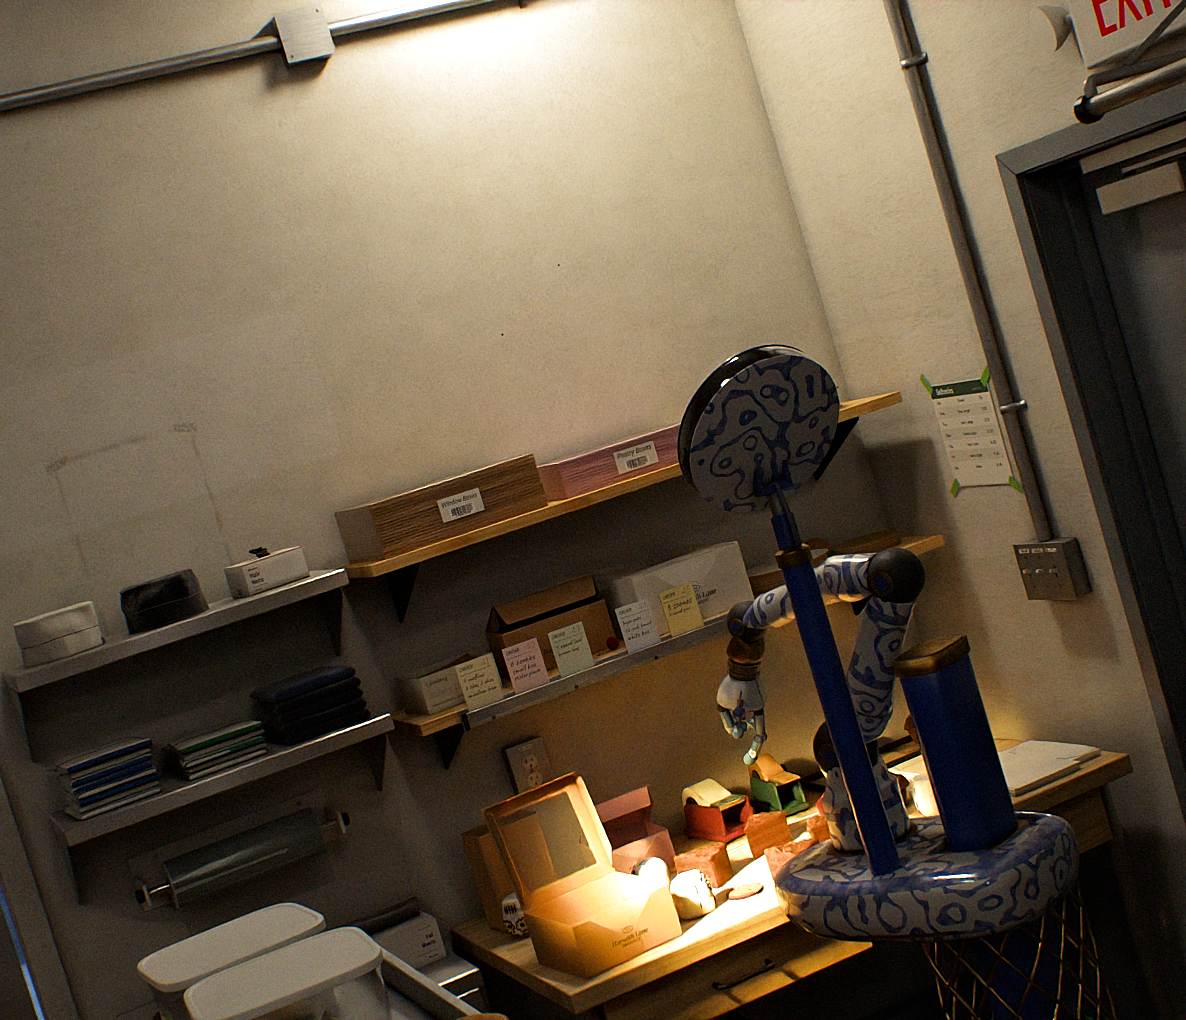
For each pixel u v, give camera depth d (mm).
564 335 4164
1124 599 3658
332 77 4006
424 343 4051
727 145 4325
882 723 3253
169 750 3691
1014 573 4003
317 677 3686
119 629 3801
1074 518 3752
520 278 4134
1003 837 3154
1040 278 3597
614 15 4240
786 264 4364
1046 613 3940
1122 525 3617
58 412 3778
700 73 4309
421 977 1868
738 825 4023
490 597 4077
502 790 4068
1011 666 4122
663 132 4270
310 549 3944
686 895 3520
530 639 3775
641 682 4192
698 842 4066
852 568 3193
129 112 3853
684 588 3897
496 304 4112
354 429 3989
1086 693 3895
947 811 3148
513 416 4114
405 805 3991
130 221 3844
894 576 3135
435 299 4064
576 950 3369
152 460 3839
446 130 4090
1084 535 3738
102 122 3834
